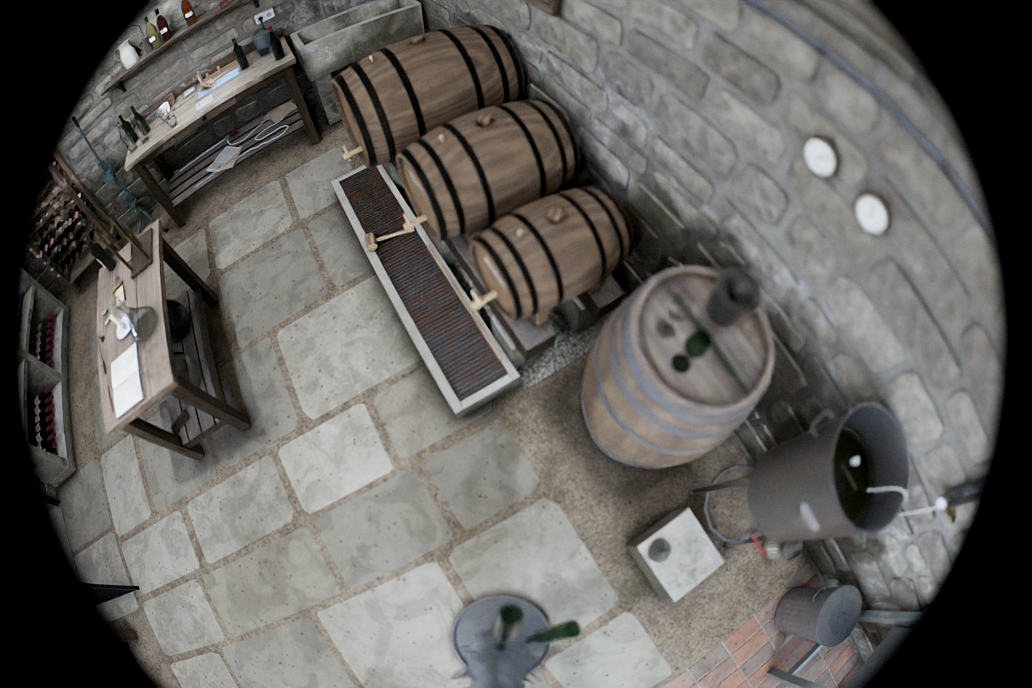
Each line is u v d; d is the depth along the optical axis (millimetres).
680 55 1239
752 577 1844
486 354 2239
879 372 1107
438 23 2659
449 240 2209
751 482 1458
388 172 2740
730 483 1666
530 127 1773
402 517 2026
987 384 648
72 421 2137
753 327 1407
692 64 1217
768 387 1737
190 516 1956
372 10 2752
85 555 1717
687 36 1140
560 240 1639
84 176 2154
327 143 3099
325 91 2888
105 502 1917
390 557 1941
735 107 1168
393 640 1760
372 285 2546
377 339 2406
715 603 1804
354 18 2732
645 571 1833
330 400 2265
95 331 2459
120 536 1837
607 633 1776
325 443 2169
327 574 1888
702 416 1270
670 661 1688
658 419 1368
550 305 1775
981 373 666
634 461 1760
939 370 837
